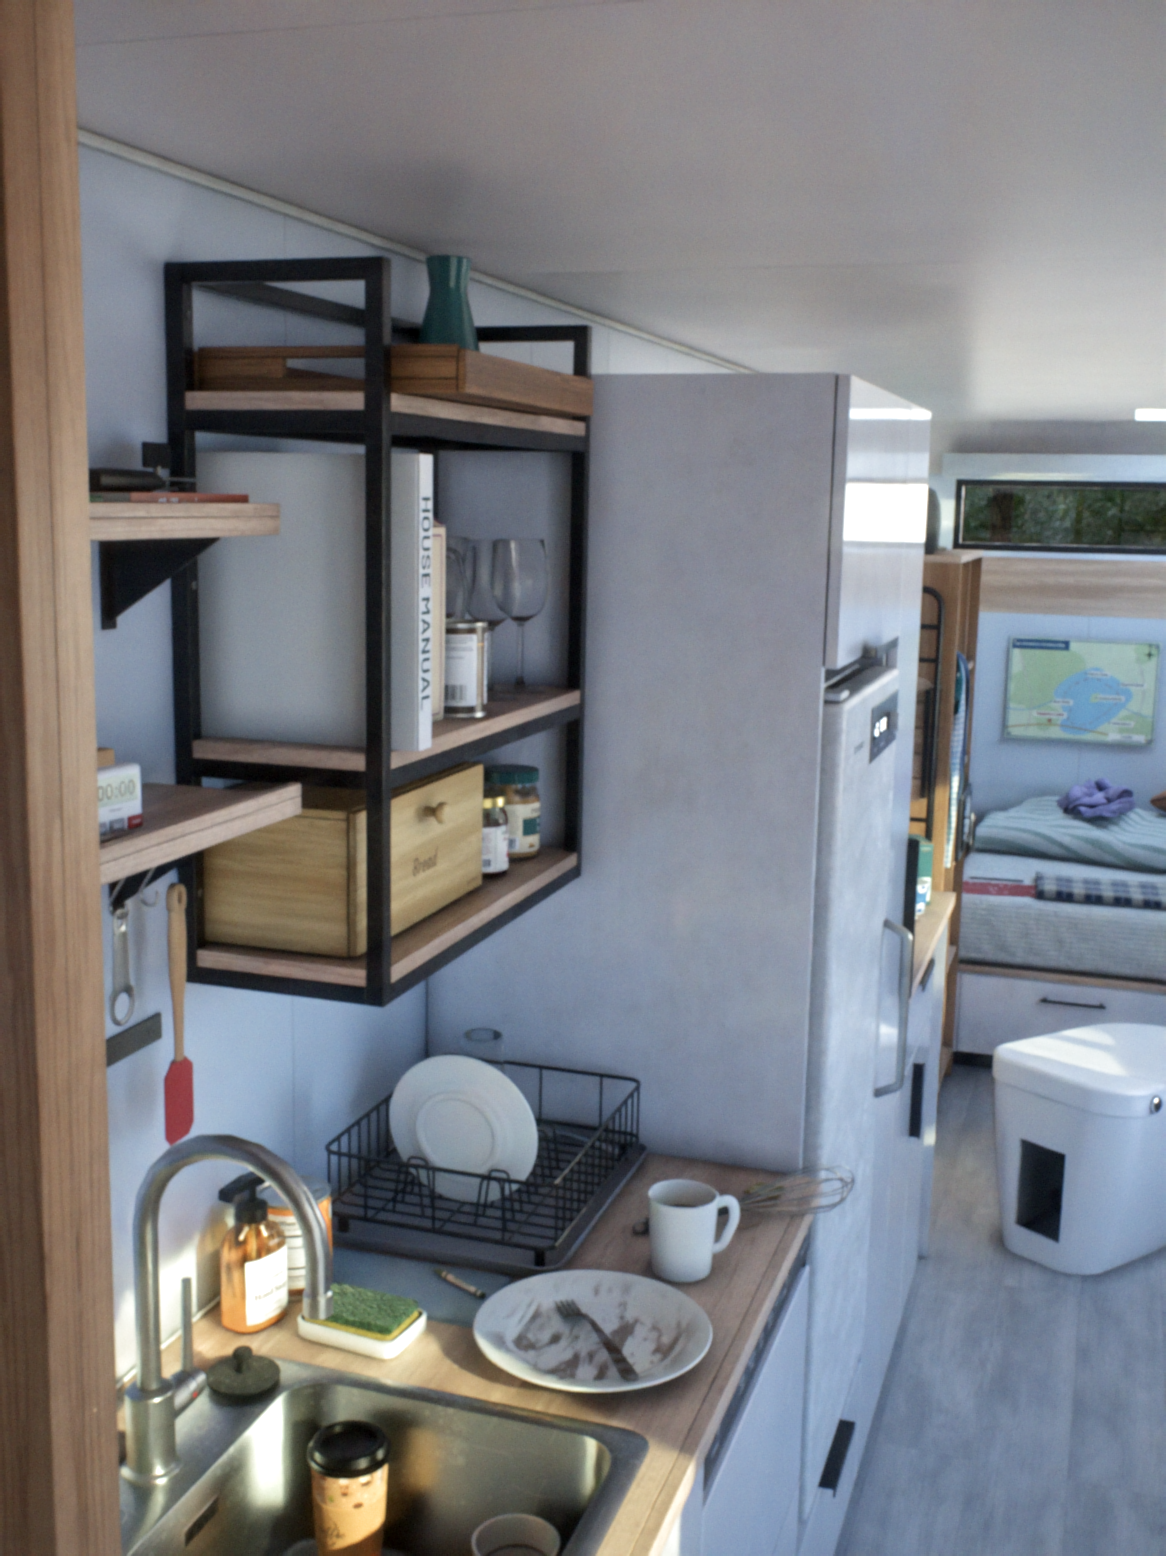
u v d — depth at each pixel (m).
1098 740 6.378
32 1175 0.578
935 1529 2.965
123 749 1.611
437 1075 2.025
